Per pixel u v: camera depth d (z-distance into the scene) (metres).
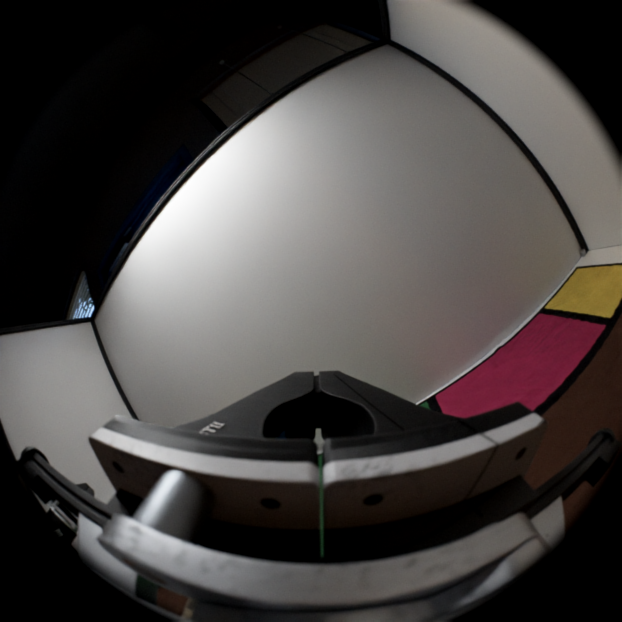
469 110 0.439
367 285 0.564
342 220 0.567
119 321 0.823
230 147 0.634
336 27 0.632
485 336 0.495
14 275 0.851
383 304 0.557
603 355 0.157
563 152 0.265
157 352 0.761
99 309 0.876
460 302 0.508
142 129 0.988
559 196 0.373
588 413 0.130
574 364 0.214
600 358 0.161
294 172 0.589
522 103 0.277
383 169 0.530
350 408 0.071
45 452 0.343
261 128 0.604
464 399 0.412
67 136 0.613
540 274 0.437
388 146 0.520
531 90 0.213
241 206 0.634
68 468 0.401
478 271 0.491
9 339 0.386
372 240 0.553
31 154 0.442
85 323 0.853
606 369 0.137
